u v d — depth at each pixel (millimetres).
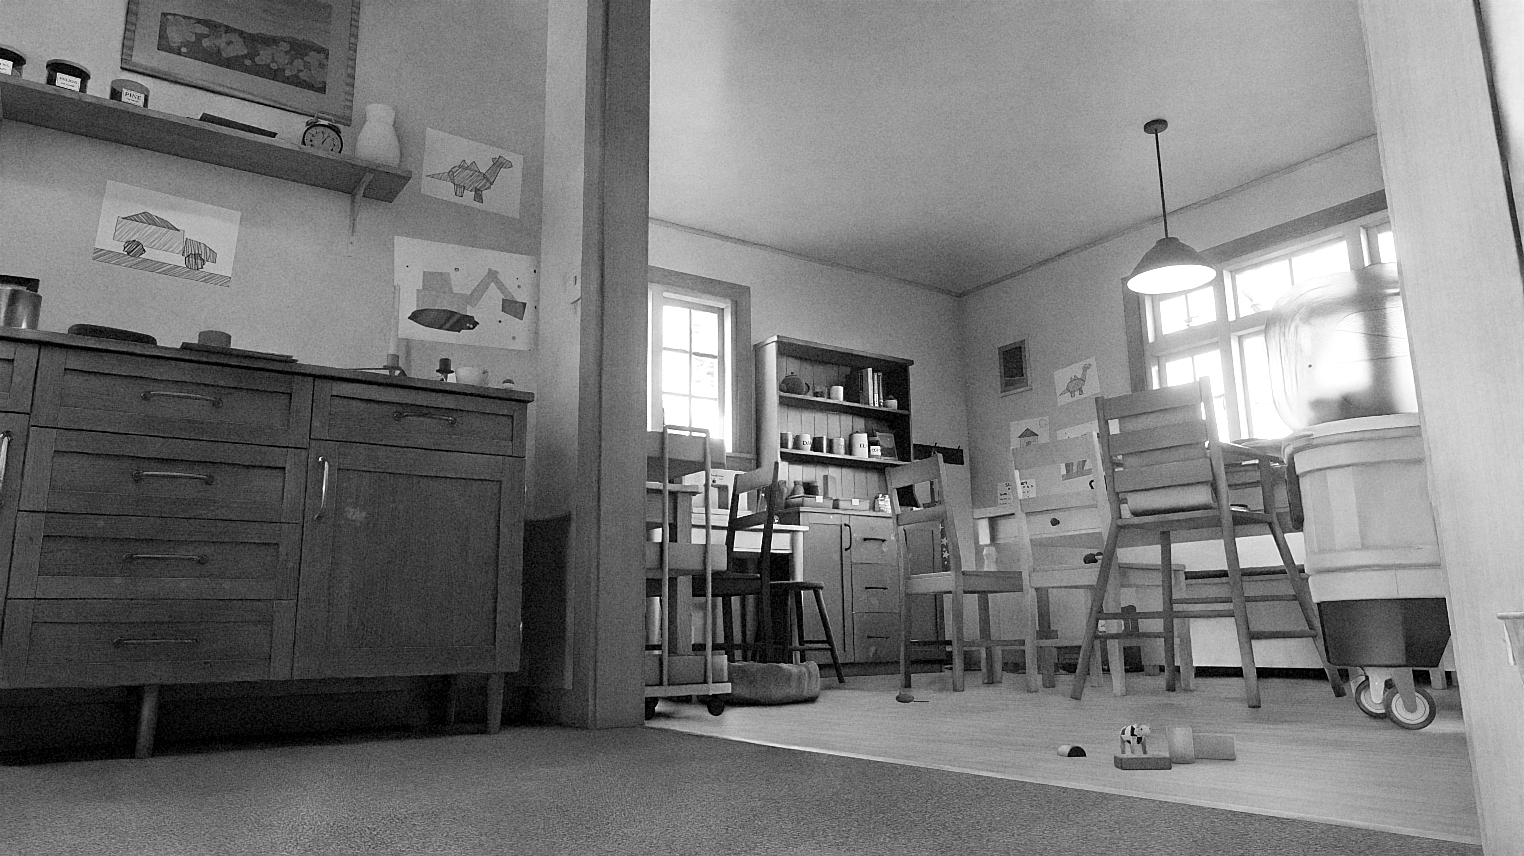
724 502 5138
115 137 2485
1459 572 979
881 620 5349
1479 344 984
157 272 2517
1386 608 2199
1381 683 2462
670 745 2094
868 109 4331
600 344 2689
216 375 2148
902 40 3829
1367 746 1904
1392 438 2231
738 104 4275
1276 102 4322
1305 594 3081
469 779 1634
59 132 2450
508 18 3203
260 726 2462
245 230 2651
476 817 1288
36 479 1940
